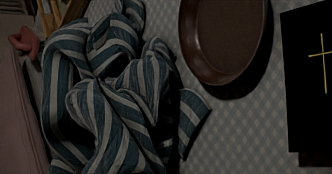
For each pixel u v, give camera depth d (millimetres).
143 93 730
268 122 595
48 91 793
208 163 696
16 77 1324
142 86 729
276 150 581
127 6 871
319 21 495
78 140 837
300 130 515
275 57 586
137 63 745
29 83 1403
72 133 832
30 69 1406
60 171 928
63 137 821
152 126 707
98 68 808
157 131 740
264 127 602
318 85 495
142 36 861
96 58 812
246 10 624
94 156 679
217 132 678
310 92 505
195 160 718
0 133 1250
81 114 698
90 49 811
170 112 728
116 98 711
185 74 750
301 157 550
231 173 654
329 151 480
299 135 516
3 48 1860
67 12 1061
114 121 667
